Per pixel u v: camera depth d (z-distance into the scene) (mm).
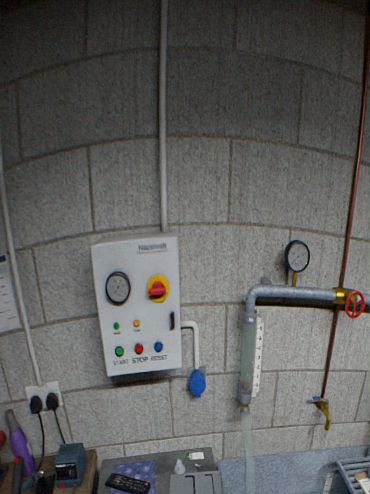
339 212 908
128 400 1161
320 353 1212
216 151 753
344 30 548
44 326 928
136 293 826
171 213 835
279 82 652
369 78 643
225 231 898
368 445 1512
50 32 422
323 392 1297
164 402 1200
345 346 1212
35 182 673
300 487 1570
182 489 1179
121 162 716
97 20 447
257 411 1311
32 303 871
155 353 941
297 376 1252
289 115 715
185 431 1296
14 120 543
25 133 580
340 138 764
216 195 829
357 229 948
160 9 472
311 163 807
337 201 886
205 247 915
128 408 1180
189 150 739
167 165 751
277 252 964
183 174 776
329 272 1028
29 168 643
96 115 619
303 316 1111
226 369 1176
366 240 977
